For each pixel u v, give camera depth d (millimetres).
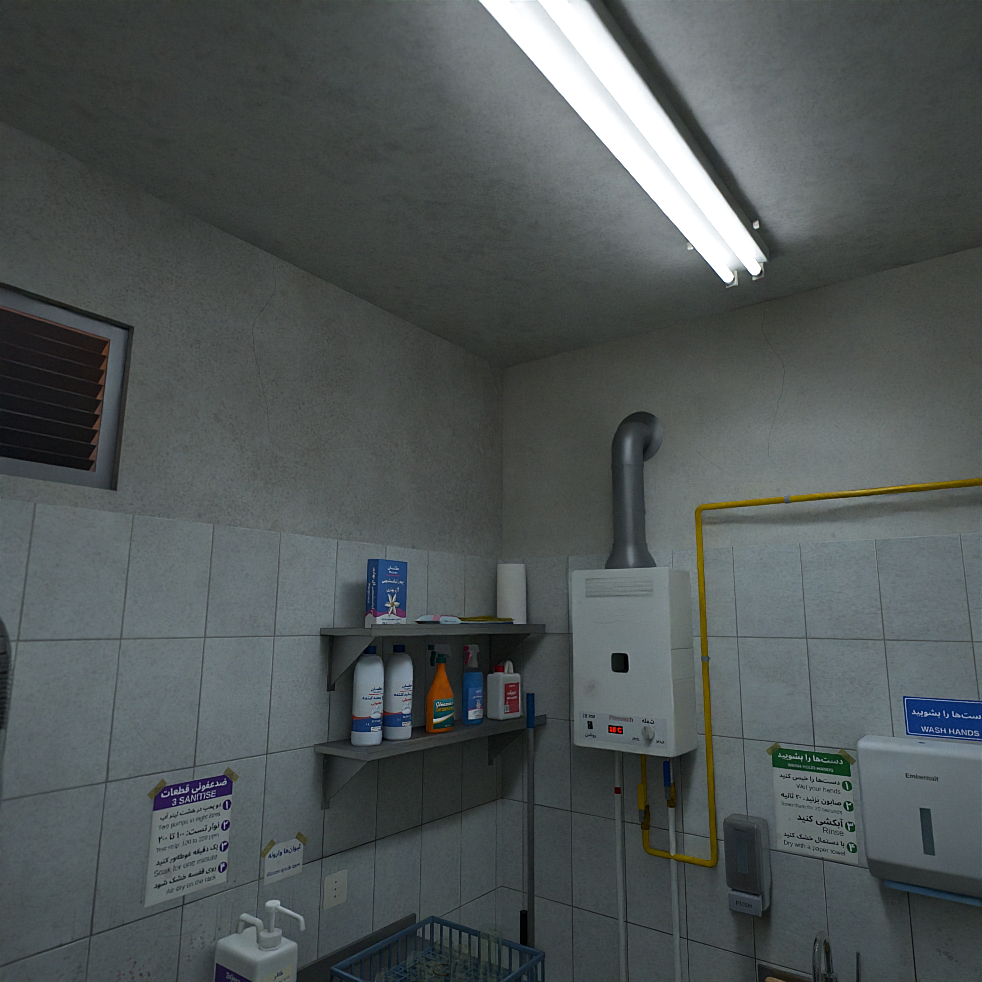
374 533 2220
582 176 1646
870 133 1494
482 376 2781
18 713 1385
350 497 2154
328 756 1970
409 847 2193
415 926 2000
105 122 1476
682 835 2180
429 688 2341
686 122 1465
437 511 2476
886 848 1751
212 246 1855
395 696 2036
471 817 2445
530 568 2670
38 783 1401
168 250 1752
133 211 1689
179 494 1709
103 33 1251
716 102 1408
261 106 1427
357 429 2207
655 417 2450
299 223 1850
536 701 2566
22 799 1376
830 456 2092
